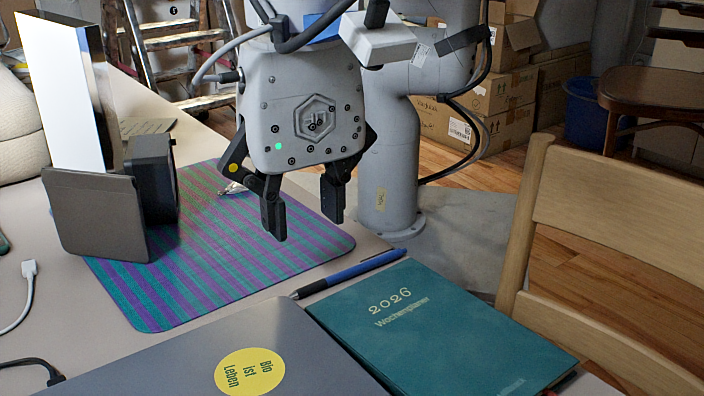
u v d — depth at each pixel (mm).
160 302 551
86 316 536
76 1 3266
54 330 520
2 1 3057
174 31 3049
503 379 447
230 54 2551
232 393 422
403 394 439
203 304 548
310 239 646
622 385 1466
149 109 1019
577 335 687
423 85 838
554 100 2949
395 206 934
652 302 1751
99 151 682
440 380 446
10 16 3101
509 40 2508
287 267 599
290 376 436
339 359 451
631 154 2685
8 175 754
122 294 562
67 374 474
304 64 460
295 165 491
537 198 676
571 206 654
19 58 1296
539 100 2879
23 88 798
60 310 544
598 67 3075
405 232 952
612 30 2961
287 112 468
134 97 1076
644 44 2856
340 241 642
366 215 956
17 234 662
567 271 1891
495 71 2547
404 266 577
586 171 633
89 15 3168
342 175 540
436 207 1044
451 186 2417
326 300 532
